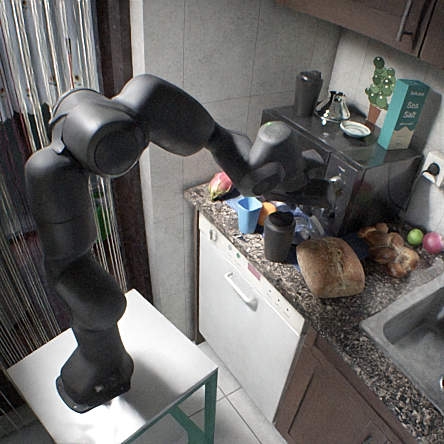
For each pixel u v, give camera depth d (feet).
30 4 4.596
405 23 2.257
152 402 3.400
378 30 2.556
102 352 3.055
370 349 3.295
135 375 3.533
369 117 4.204
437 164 3.673
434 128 3.636
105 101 1.761
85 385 3.155
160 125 1.999
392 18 2.415
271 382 5.031
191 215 4.754
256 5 3.138
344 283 3.418
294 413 4.821
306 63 3.981
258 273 4.100
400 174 3.799
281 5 3.114
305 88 3.639
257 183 2.782
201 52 3.240
